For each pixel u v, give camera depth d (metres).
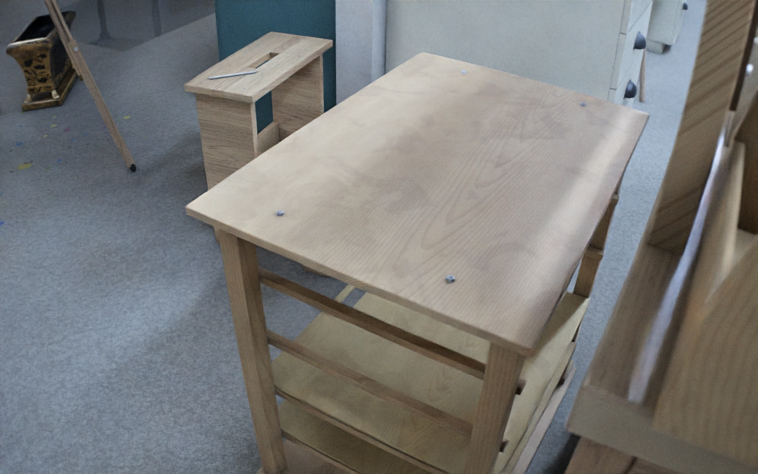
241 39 2.029
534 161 0.791
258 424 0.948
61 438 1.191
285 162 0.774
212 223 0.683
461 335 1.015
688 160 0.344
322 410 0.889
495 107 0.913
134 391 1.314
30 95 2.441
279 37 1.706
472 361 0.685
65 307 1.513
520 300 0.585
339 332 1.015
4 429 1.189
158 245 1.732
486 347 0.994
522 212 0.700
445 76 0.999
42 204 1.884
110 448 1.186
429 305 0.578
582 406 0.302
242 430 1.251
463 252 0.641
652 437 0.288
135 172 2.042
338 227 0.670
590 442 0.370
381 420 0.877
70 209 1.864
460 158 0.791
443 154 0.797
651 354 0.312
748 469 0.265
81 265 1.650
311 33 1.874
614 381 0.298
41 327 1.449
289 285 0.779
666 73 2.917
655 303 0.344
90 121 2.351
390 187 0.733
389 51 1.792
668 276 0.363
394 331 0.720
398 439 0.851
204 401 1.306
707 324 0.231
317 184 0.735
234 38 2.043
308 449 0.970
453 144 0.819
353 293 1.598
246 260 0.756
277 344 0.852
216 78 1.471
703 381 0.245
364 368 0.955
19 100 2.544
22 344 1.397
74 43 1.794
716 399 0.245
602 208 0.710
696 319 0.254
